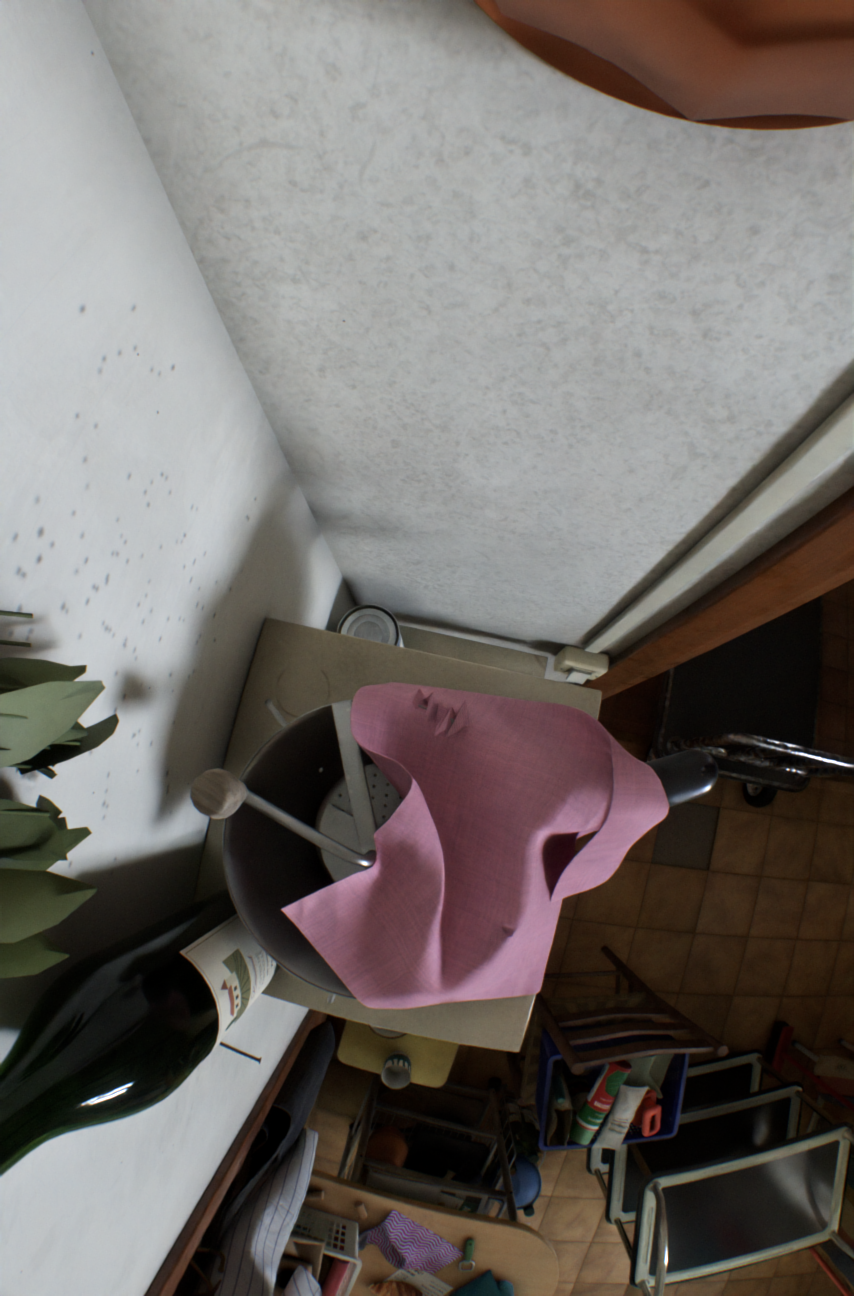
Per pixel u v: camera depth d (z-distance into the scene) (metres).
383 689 0.303
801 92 0.059
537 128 0.115
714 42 0.051
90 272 0.136
